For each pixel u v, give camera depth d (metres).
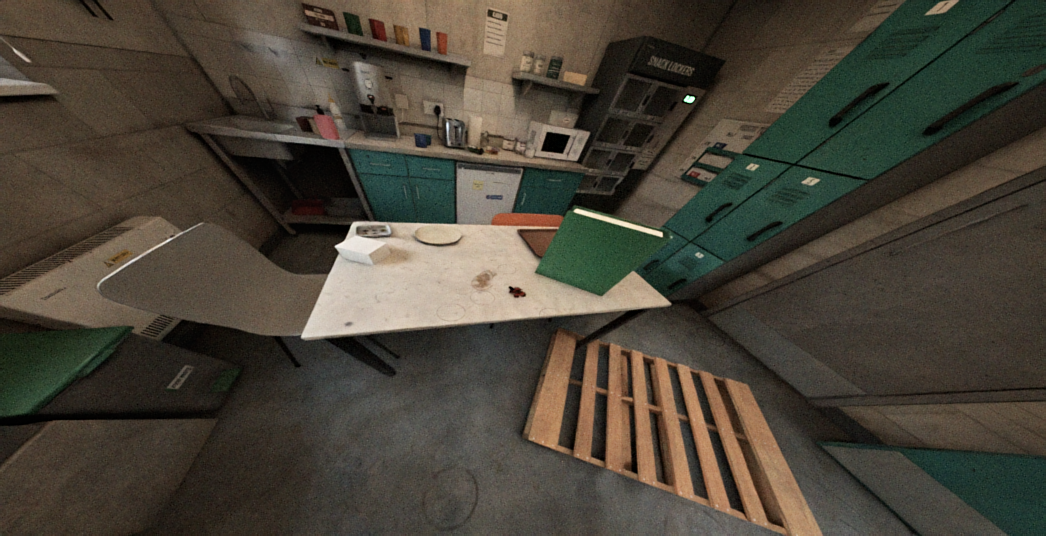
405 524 0.737
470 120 1.636
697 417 1.060
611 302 0.752
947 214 0.910
